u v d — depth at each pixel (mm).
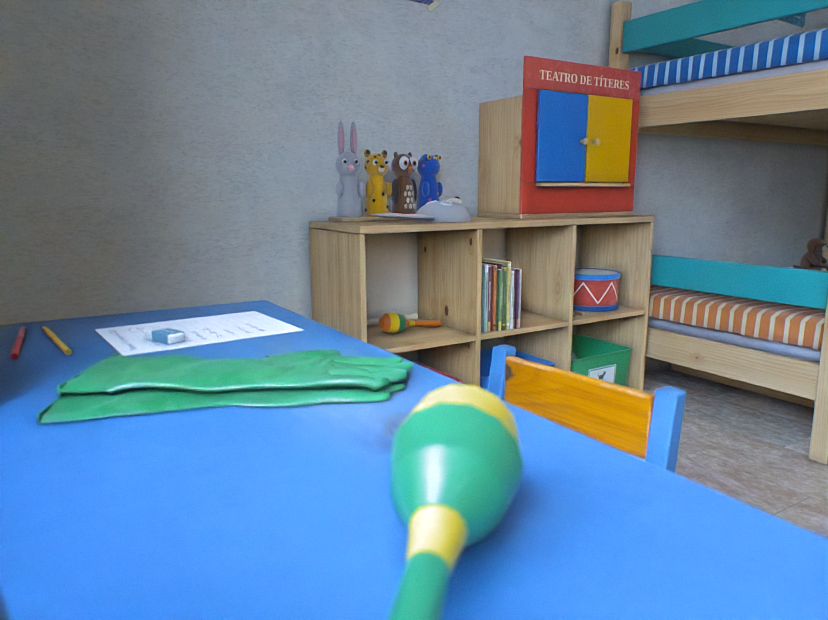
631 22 2519
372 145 2135
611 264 2563
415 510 279
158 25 1736
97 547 318
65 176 1675
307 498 368
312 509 355
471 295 2019
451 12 2216
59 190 1673
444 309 2157
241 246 1953
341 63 2032
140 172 1770
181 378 548
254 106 1907
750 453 2149
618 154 2309
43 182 1651
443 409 316
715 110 2261
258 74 1899
